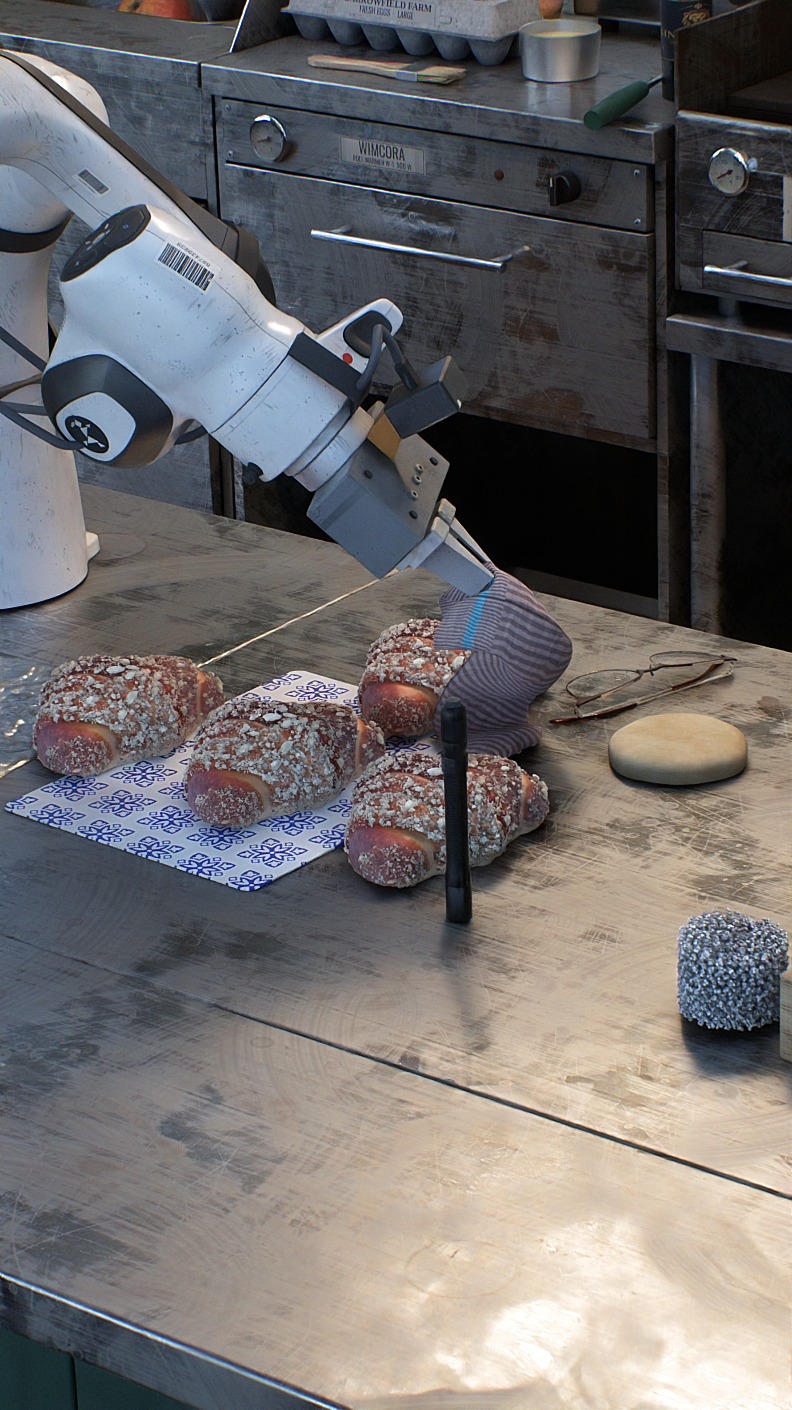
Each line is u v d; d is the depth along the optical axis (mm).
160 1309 1871
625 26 4471
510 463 4998
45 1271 1907
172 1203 1965
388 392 4396
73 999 2180
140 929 2260
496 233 4203
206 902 2291
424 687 2507
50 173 2447
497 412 4307
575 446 5019
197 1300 1878
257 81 4328
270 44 4446
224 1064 2102
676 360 4143
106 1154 2014
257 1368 1820
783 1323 1841
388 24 4358
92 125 2431
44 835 2388
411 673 2508
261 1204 1961
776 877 2297
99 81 4506
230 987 2187
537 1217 1940
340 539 2365
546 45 4212
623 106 4061
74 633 2701
